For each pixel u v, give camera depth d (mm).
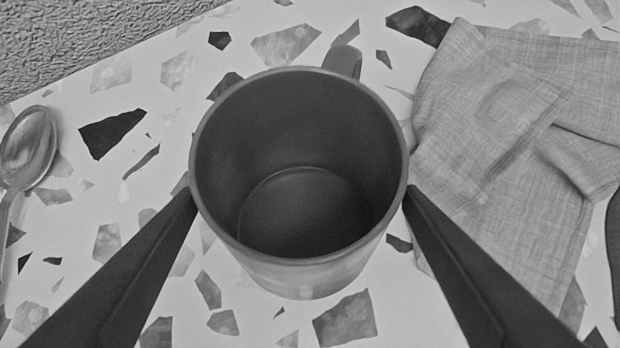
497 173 343
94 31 568
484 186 335
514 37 384
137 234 124
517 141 335
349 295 332
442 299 321
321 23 419
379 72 393
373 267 336
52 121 411
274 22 428
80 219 385
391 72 391
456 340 311
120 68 436
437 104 348
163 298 351
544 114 335
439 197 334
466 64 372
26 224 391
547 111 336
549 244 321
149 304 111
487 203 339
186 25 442
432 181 326
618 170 333
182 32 440
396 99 381
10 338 358
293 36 419
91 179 397
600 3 385
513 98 342
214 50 427
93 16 548
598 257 316
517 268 318
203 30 437
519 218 332
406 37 401
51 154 400
